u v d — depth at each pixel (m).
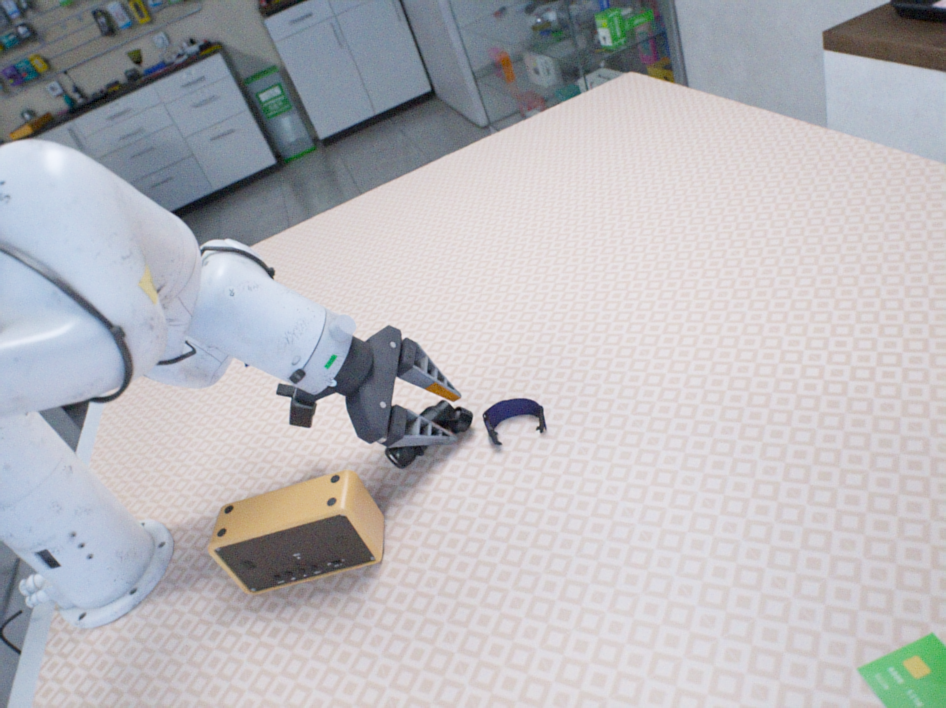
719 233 0.833
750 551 0.497
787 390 0.604
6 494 0.578
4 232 0.349
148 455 0.872
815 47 1.654
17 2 4.365
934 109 0.913
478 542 0.587
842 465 0.526
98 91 4.768
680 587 0.493
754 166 0.933
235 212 4.562
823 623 0.439
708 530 0.522
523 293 0.875
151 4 4.529
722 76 2.075
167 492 0.795
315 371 0.593
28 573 1.744
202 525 0.727
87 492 0.637
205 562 0.680
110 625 0.655
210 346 0.574
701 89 2.217
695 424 0.609
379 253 1.116
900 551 0.458
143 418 0.952
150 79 4.380
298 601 0.602
